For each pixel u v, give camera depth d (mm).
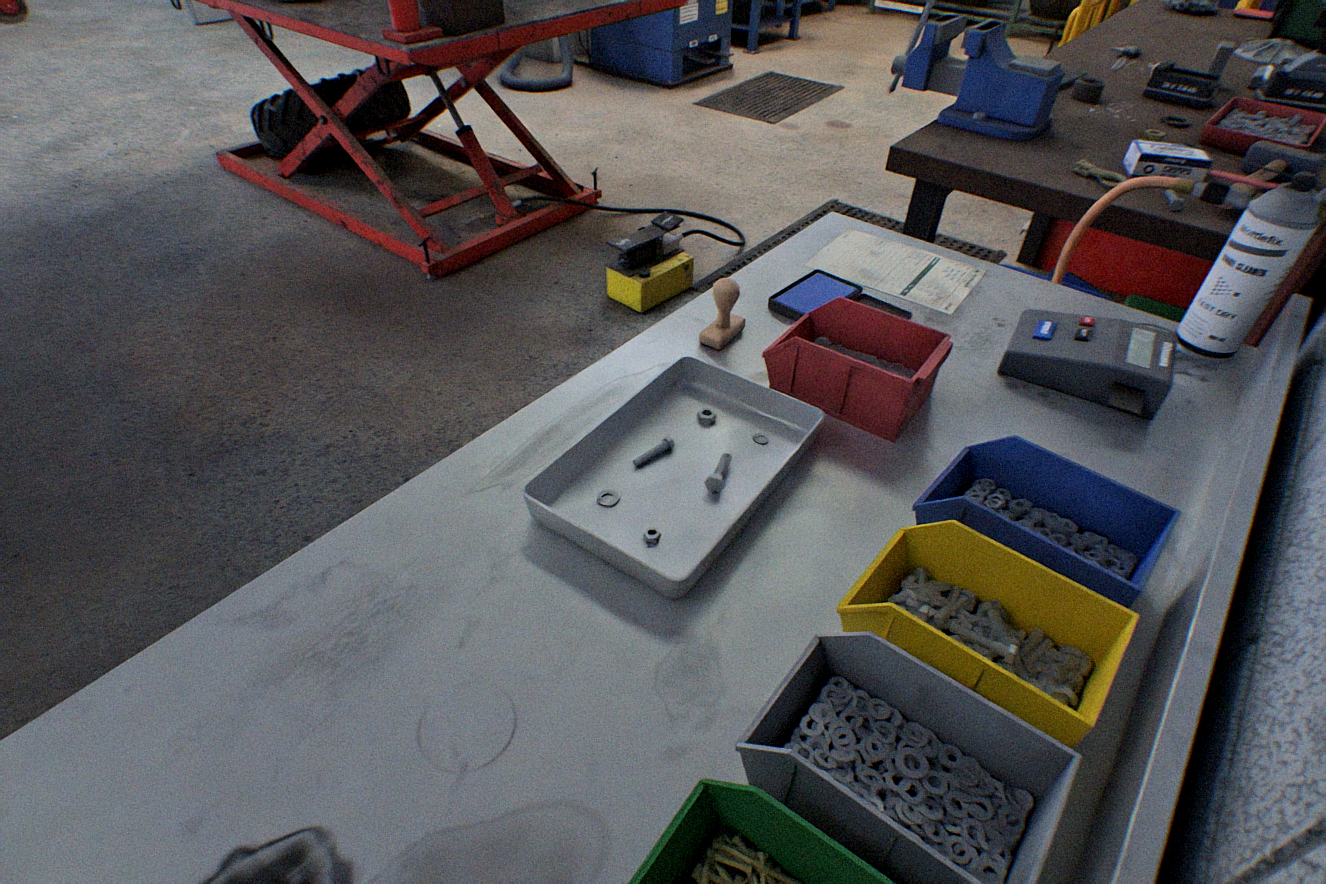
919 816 444
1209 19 2172
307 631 556
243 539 1723
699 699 521
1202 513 659
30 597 1586
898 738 486
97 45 4914
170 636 550
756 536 639
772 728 478
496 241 2804
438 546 621
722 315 847
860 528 649
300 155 3061
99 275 2627
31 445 1948
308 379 2195
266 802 461
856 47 5370
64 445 1951
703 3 4388
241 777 473
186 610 1571
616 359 835
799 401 728
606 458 703
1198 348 858
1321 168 1264
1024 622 557
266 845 442
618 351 847
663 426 741
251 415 2063
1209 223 1081
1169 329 912
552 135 3823
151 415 2052
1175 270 2166
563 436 732
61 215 2982
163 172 3336
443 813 459
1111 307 950
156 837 445
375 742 492
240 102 4100
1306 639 429
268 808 459
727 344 863
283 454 1945
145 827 449
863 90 4563
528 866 437
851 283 950
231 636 551
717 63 4772
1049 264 2382
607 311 2527
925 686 469
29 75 4380
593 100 4281
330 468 1910
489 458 705
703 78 4675
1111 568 594
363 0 2274
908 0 6110
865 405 735
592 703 517
